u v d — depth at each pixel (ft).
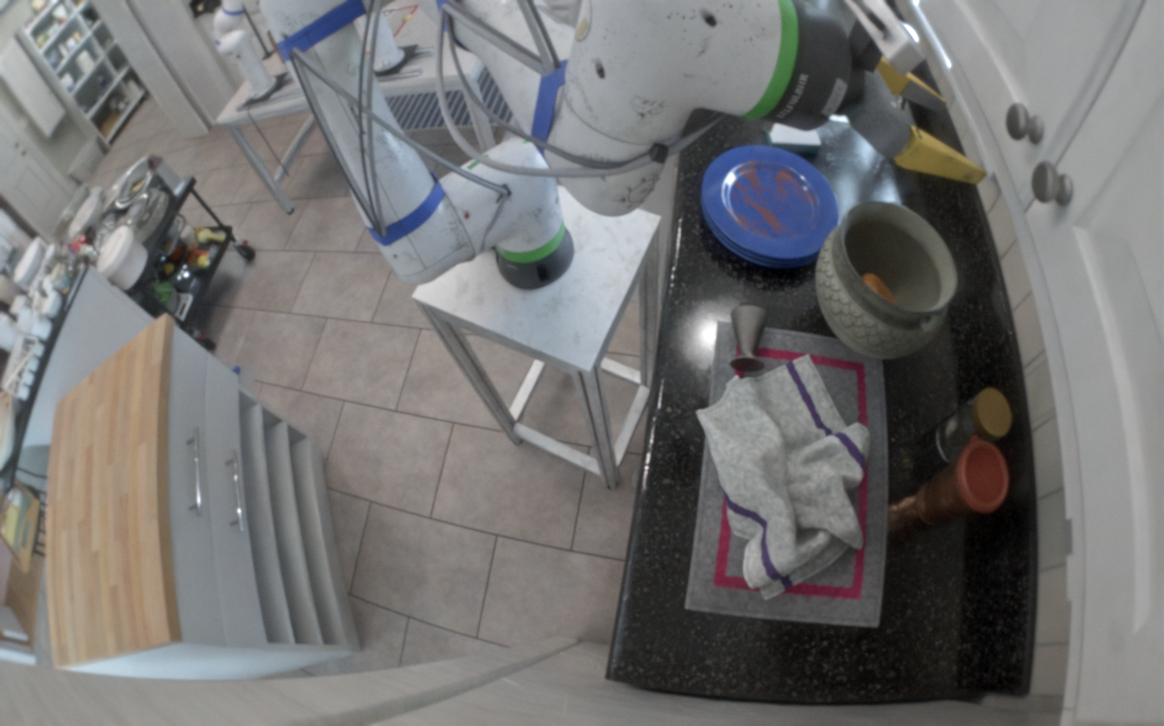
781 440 2.264
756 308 2.470
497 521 5.401
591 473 5.518
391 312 6.643
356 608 5.108
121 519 2.520
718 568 2.198
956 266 2.703
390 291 6.789
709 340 2.667
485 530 5.372
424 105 8.476
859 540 2.073
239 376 6.541
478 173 2.439
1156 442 0.476
